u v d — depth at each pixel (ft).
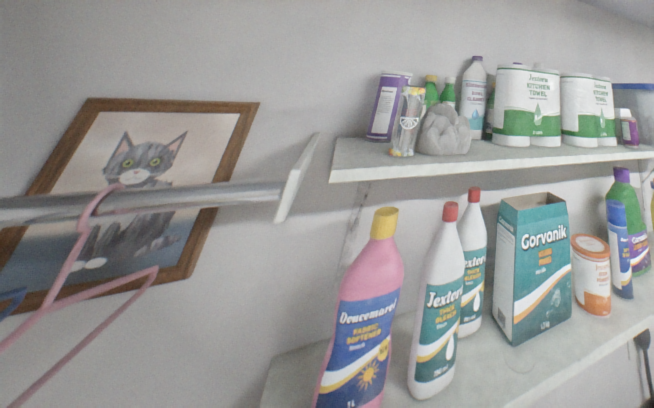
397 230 2.037
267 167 1.761
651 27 5.262
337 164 1.305
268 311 1.578
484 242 1.998
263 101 1.849
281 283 1.639
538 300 1.880
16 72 1.371
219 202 0.990
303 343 1.613
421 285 1.594
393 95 2.039
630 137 2.649
